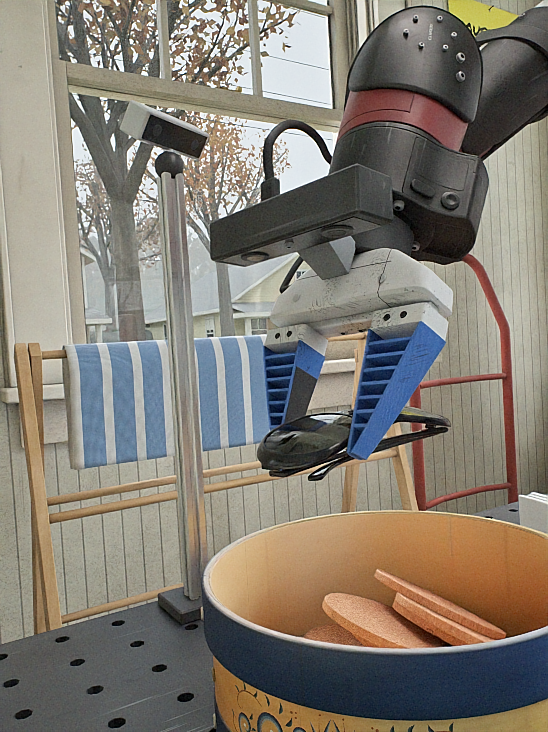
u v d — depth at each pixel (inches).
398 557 21.43
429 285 14.10
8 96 48.49
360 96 17.20
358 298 15.12
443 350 73.96
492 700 12.03
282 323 17.45
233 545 18.92
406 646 15.30
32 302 49.38
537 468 82.98
